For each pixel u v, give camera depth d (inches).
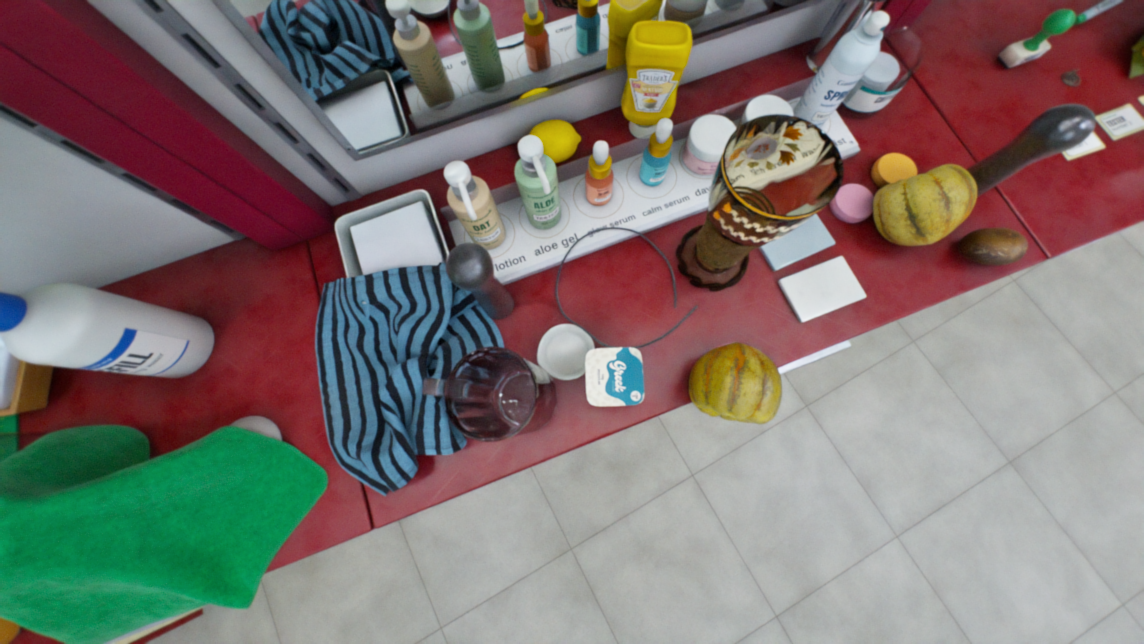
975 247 19.32
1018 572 47.39
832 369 53.92
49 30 10.52
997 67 23.15
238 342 20.46
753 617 47.10
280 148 17.80
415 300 19.39
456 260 14.41
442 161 22.14
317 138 18.01
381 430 18.95
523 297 20.58
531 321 20.25
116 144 13.71
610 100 22.56
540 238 20.84
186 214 19.19
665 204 21.10
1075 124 15.11
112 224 18.22
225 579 17.32
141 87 12.44
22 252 17.86
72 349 15.13
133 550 15.33
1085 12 23.35
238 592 17.48
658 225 20.92
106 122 12.98
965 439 51.22
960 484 49.94
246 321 20.73
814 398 53.06
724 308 20.10
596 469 51.71
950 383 52.99
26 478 14.29
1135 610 46.09
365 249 19.88
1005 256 18.70
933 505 49.44
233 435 17.31
